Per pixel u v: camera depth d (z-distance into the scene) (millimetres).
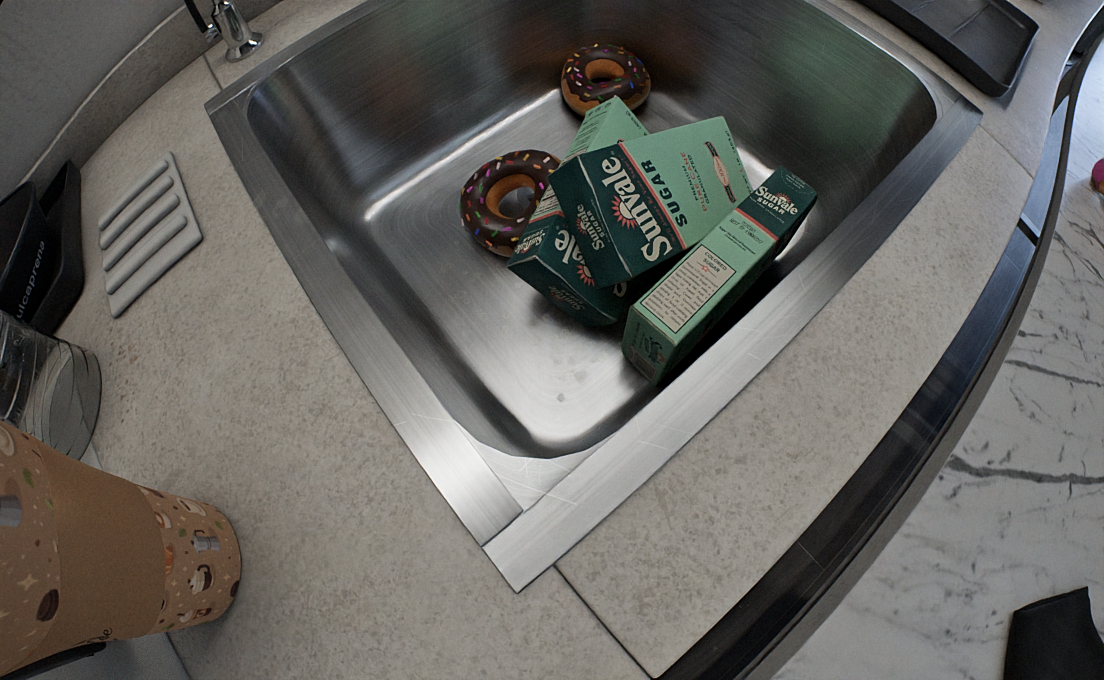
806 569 945
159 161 266
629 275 312
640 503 184
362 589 176
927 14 309
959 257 219
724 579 171
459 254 427
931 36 276
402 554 181
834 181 396
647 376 363
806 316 209
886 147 325
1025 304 304
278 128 328
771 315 210
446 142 466
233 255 242
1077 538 220
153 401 211
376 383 207
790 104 384
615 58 468
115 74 269
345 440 200
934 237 224
